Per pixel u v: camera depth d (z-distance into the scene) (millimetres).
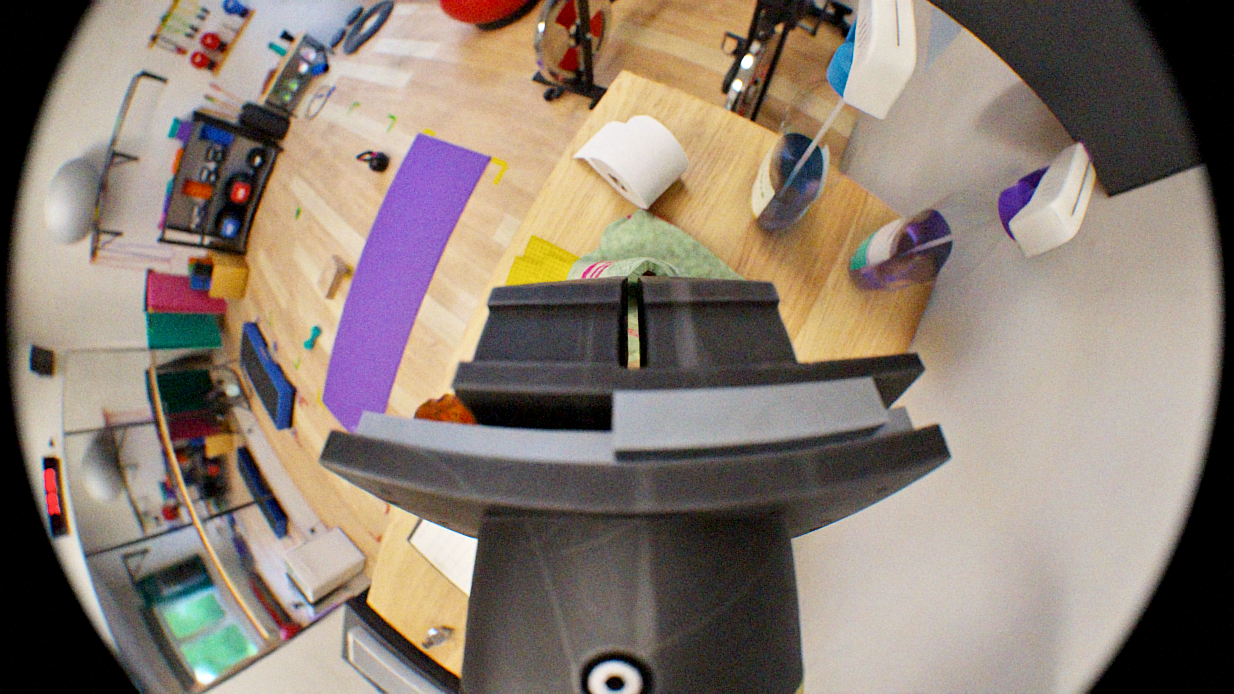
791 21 609
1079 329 83
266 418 1893
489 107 1446
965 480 146
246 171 1861
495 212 1411
